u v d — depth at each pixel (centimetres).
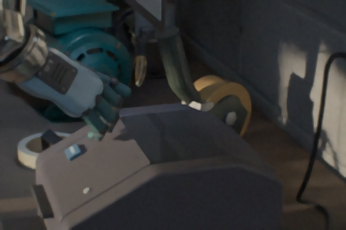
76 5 143.3
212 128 98.7
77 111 88.2
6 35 81.5
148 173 86.2
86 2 145.1
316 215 114.2
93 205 85.9
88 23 144.1
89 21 144.1
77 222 84.8
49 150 101.5
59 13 140.7
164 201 86.7
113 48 143.9
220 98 131.5
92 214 84.9
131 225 86.6
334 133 129.0
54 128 143.9
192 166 87.0
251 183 89.1
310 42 133.8
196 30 188.3
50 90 86.9
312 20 132.4
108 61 142.5
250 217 90.7
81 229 85.0
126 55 145.9
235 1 163.5
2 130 142.8
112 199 85.2
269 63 150.5
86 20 143.7
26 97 158.7
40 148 134.3
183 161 88.2
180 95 128.0
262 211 90.9
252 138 140.3
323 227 111.0
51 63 86.6
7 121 146.8
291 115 143.7
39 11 146.1
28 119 147.8
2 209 115.2
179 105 104.4
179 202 87.3
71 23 142.5
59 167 96.5
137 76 165.5
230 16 167.0
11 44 81.9
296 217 113.7
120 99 93.1
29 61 83.7
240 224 90.6
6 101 156.5
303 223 112.1
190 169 86.5
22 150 128.3
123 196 85.2
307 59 135.5
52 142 117.2
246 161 90.3
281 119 148.3
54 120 147.2
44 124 145.6
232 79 169.5
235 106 133.5
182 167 86.8
